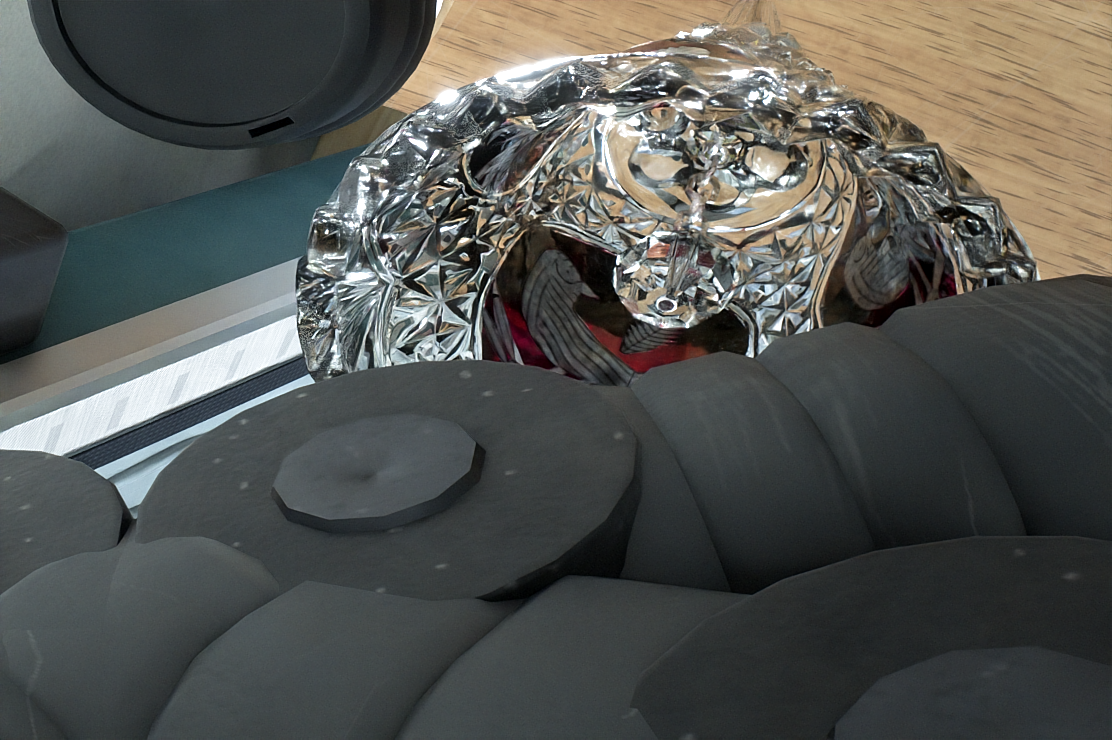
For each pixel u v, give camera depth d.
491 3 0.323
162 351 0.321
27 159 0.460
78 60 0.241
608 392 0.051
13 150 0.445
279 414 0.053
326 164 0.432
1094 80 0.283
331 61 0.225
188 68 0.236
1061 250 0.301
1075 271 0.302
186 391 0.396
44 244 0.293
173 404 0.395
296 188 0.411
